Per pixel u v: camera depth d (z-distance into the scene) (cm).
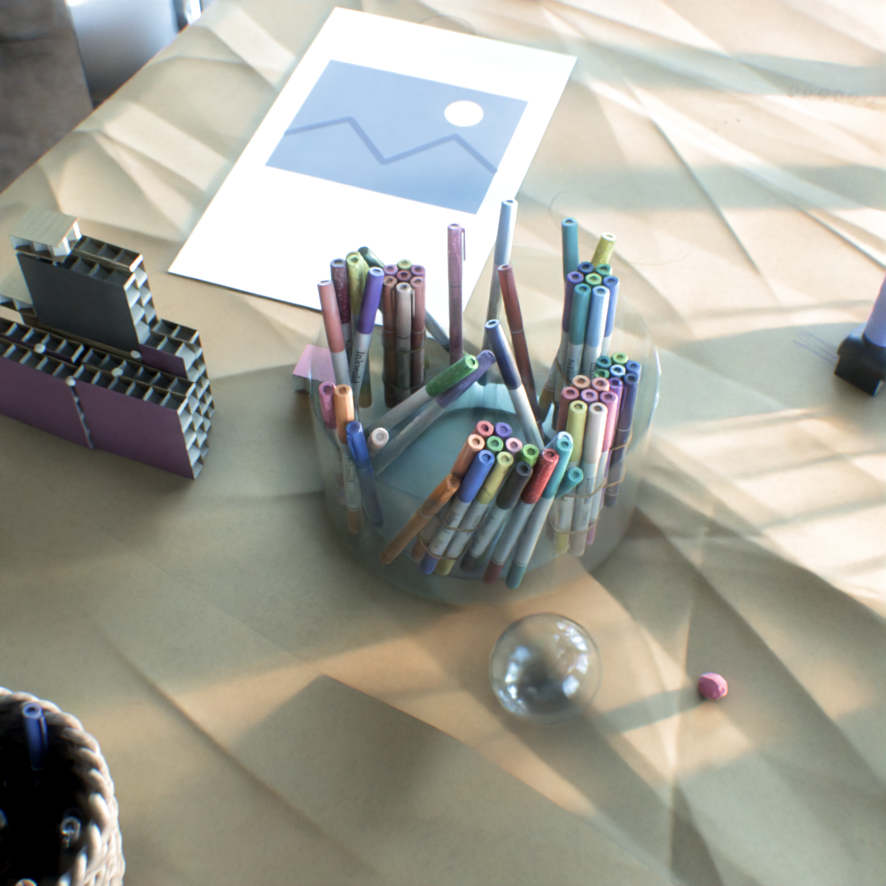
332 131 142.2
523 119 143.1
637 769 100.2
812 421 119.3
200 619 107.9
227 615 108.1
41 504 114.6
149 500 114.8
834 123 142.5
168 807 98.7
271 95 145.9
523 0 155.5
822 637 106.6
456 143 140.9
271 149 140.6
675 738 101.7
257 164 139.2
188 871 95.9
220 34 152.2
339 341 106.0
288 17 153.9
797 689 104.0
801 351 124.0
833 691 103.8
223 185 137.4
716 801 98.7
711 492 114.9
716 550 111.4
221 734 102.1
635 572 110.2
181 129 142.7
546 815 95.6
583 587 109.5
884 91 145.5
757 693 103.8
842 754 100.8
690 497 114.6
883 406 120.2
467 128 142.3
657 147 140.5
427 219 134.4
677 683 104.3
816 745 101.2
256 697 103.9
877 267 130.2
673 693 103.8
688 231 133.3
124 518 113.7
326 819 97.2
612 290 102.0
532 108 144.1
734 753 100.9
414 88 146.1
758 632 106.9
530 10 154.4
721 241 132.4
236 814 98.3
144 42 168.4
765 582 109.6
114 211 135.5
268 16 154.1
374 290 103.9
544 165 139.0
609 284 101.8
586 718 102.7
